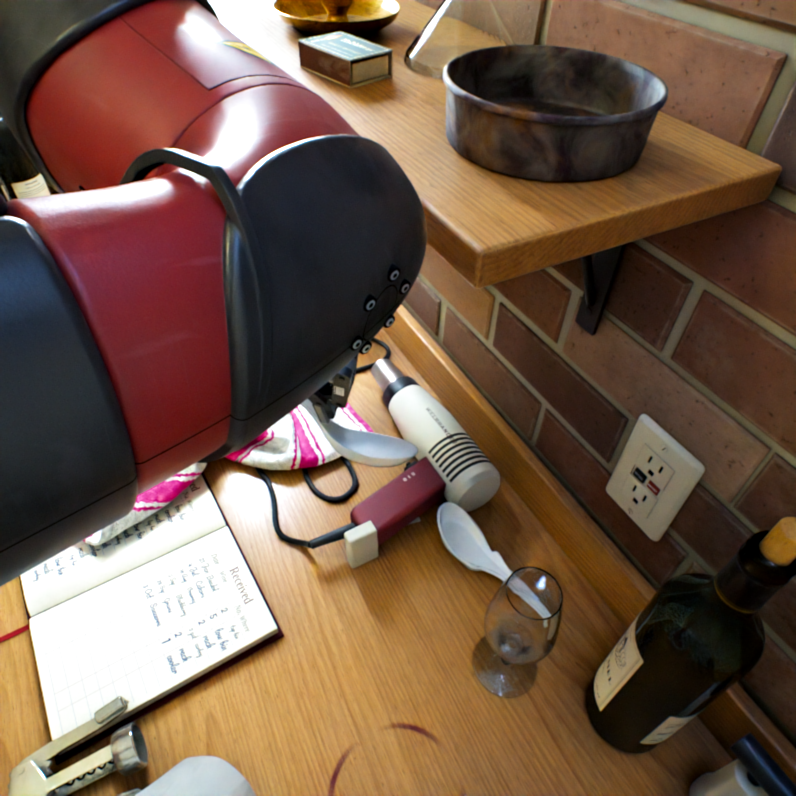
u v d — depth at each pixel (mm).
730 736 521
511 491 733
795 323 365
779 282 365
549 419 641
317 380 170
